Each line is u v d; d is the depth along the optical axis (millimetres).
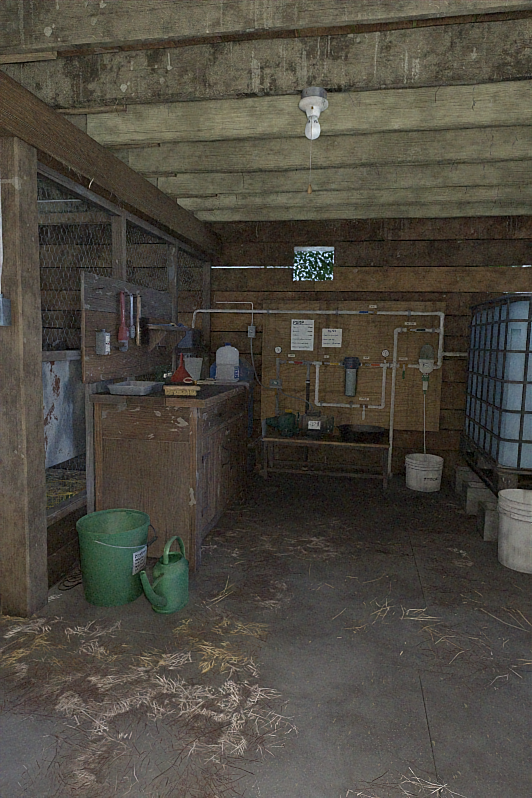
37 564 2110
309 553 2779
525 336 2851
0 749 1420
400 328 4218
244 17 1518
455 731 1524
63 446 2524
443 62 1789
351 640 1977
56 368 2438
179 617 2112
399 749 1452
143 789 1304
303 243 4404
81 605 2188
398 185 3049
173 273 3716
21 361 1965
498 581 2500
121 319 2775
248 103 2311
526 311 2841
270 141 2736
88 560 2160
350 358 4323
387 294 4318
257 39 1901
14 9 1646
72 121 2476
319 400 4482
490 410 3247
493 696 1680
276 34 1881
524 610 2225
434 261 4220
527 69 1744
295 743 1465
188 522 2493
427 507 3607
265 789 1312
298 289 4452
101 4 1591
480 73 1772
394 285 4301
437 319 4232
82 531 2144
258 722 1542
